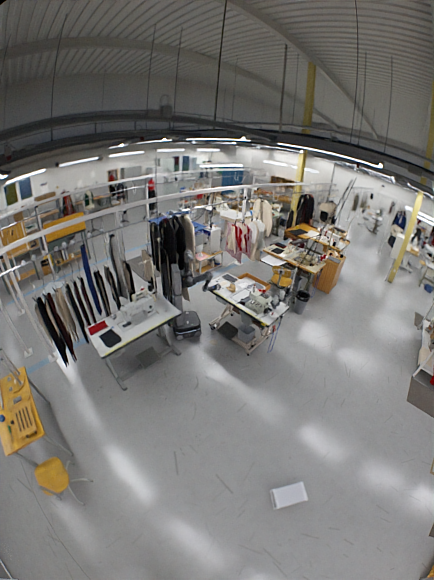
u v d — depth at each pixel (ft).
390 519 4.025
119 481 5.622
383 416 8.096
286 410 8.710
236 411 8.620
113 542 3.596
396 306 15.454
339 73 15.733
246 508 5.374
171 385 9.378
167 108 4.786
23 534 2.197
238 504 5.498
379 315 14.358
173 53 14.099
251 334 10.683
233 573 3.247
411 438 6.853
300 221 21.638
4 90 8.800
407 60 7.151
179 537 4.296
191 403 8.767
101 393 8.484
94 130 21.952
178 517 4.923
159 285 15.408
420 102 13.384
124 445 6.833
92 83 17.280
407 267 21.131
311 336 12.419
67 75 14.004
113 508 4.704
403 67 8.438
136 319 8.900
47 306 7.020
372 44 7.495
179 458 6.786
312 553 3.679
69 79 14.620
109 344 7.672
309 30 8.591
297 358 11.088
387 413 8.195
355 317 14.026
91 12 4.398
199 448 7.202
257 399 9.132
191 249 11.203
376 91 16.772
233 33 11.261
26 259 17.699
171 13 7.284
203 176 39.795
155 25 8.550
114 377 9.276
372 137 42.847
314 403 8.967
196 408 8.599
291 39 10.351
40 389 7.810
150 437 7.308
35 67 8.656
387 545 3.065
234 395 9.244
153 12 6.783
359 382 9.810
